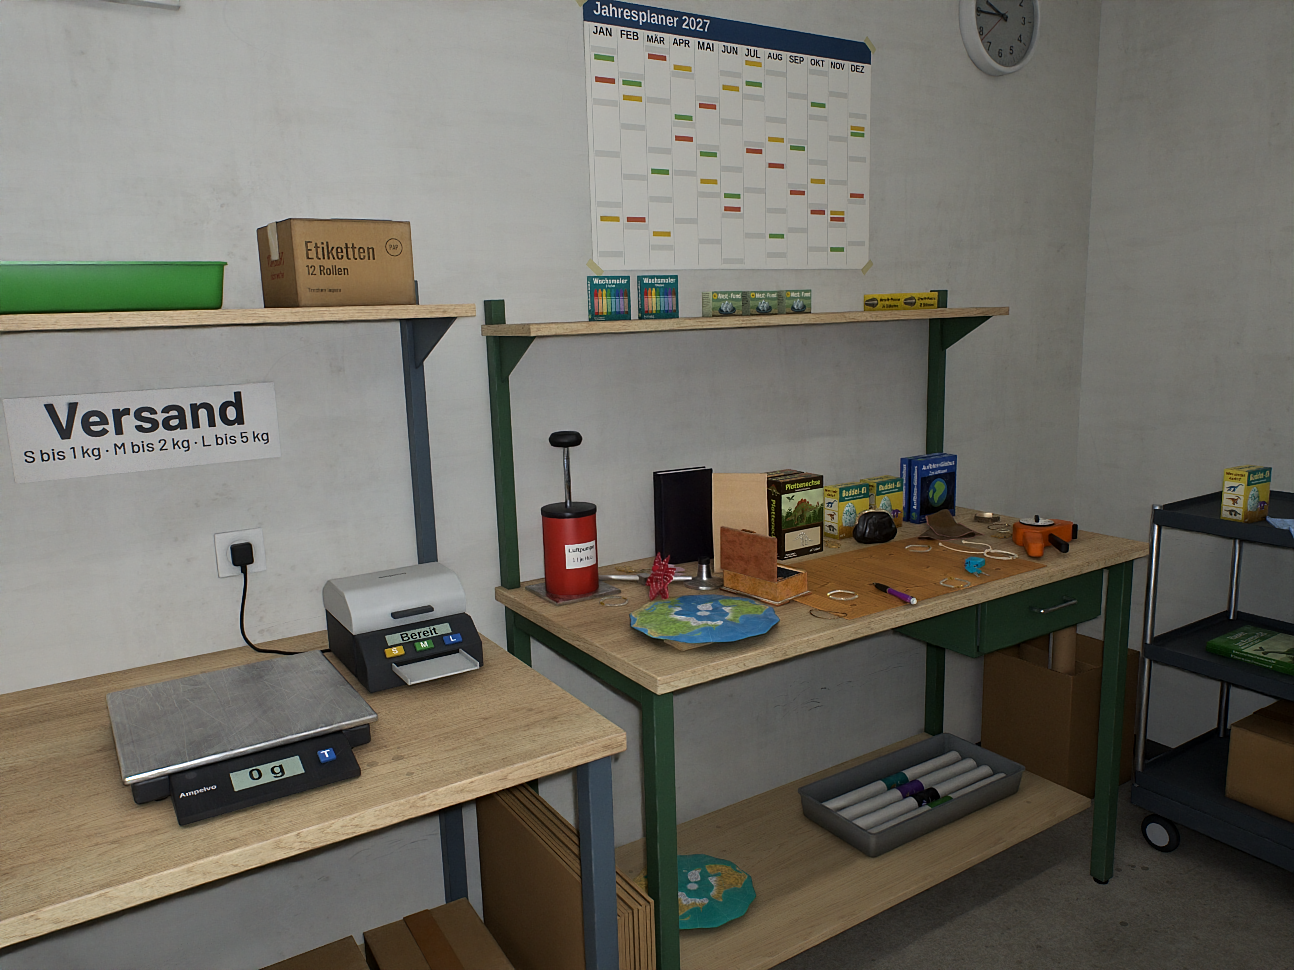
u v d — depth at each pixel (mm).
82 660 1652
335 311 1508
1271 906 2316
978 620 2035
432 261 1887
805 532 2223
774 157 2302
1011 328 2874
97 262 1323
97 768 1309
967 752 2634
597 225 2069
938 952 2189
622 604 1895
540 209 1996
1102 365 3032
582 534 1932
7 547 1570
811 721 2646
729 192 2245
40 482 1582
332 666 1522
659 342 2202
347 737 1325
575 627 1772
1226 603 2798
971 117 2654
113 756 1344
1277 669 2327
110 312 1342
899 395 2654
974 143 2675
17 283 1283
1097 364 3046
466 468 1987
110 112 1563
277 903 1899
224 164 1664
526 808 1882
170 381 1666
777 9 2250
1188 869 2475
